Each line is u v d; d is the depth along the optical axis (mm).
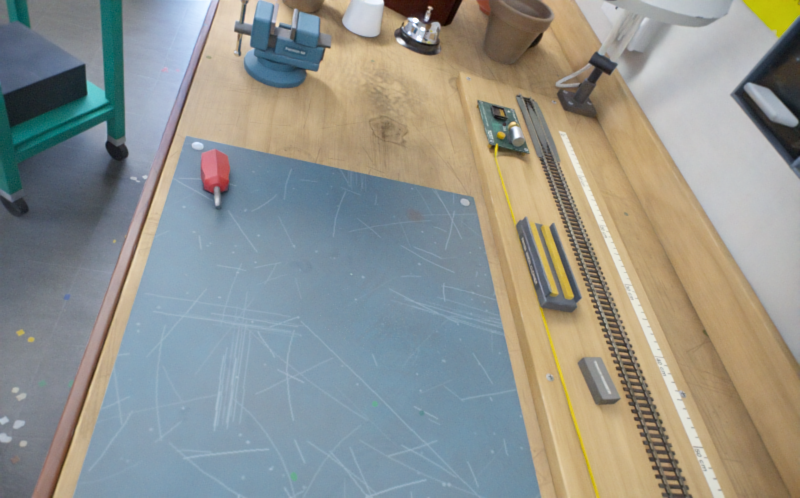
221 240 532
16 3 1511
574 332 577
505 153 765
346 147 693
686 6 304
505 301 602
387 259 584
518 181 730
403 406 476
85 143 1722
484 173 722
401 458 444
